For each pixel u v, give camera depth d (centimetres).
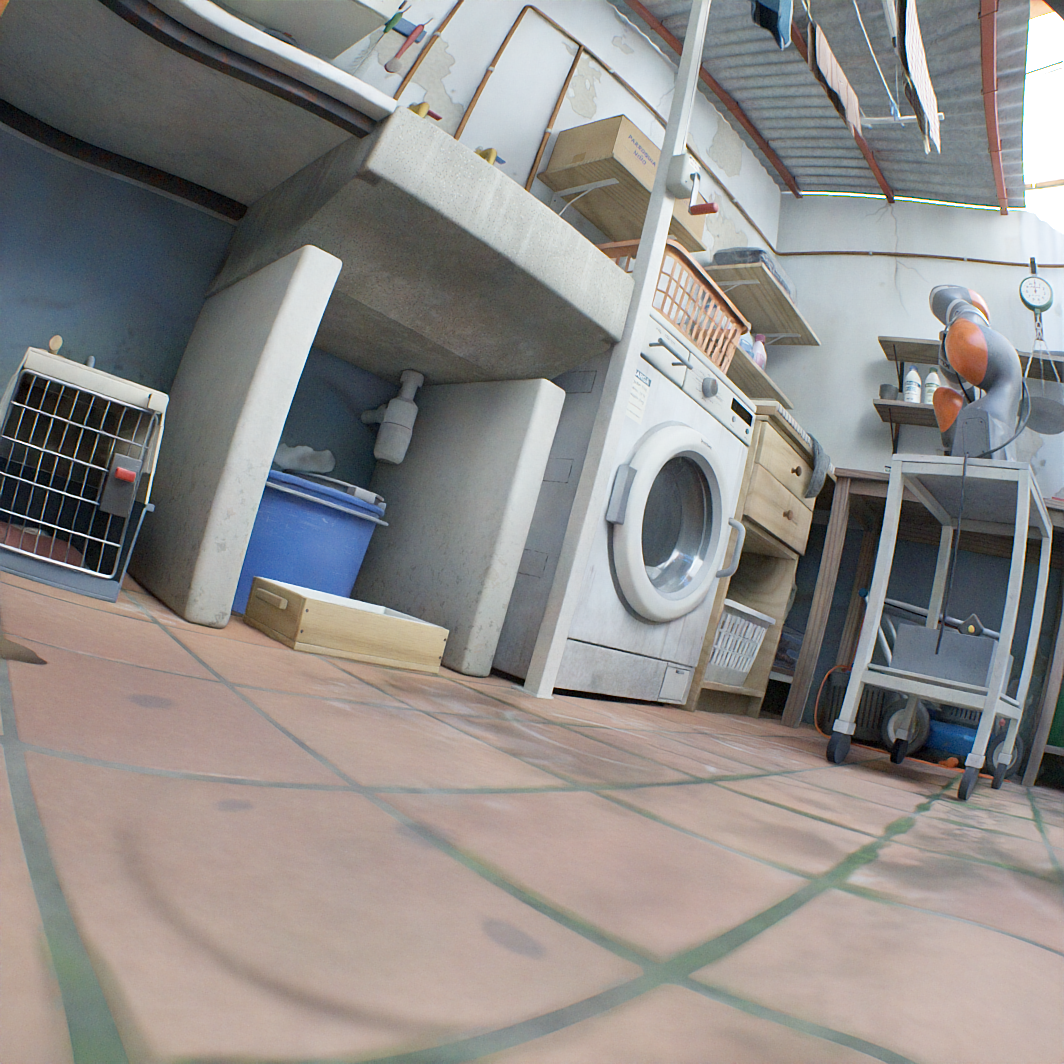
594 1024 22.1
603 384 141.5
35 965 13.2
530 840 45.2
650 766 85.0
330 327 135.0
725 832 58.5
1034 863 53.8
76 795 27.1
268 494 121.5
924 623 210.8
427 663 119.6
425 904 30.8
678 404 154.2
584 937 31.0
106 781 30.8
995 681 102.0
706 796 73.4
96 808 27.0
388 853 36.1
